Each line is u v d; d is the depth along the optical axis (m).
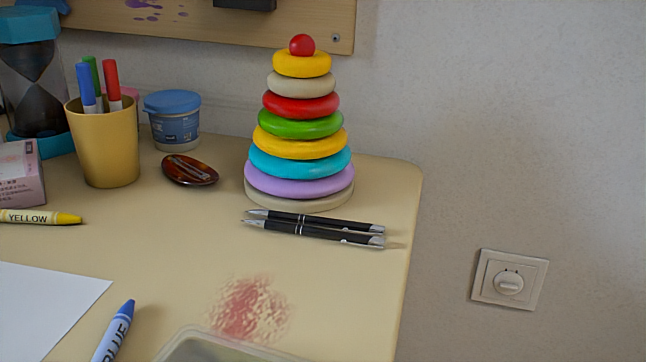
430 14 0.557
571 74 0.549
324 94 0.482
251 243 0.455
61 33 0.682
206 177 0.537
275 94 0.493
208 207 0.507
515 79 0.565
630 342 0.679
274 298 0.391
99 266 0.418
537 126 0.582
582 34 0.529
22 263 0.418
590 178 0.594
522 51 0.551
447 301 0.723
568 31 0.531
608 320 0.672
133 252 0.437
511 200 0.631
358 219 0.498
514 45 0.550
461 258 0.685
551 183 0.608
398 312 0.384
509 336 0.723
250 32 0.601
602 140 0.572
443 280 0.708
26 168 0.493
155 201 0.514
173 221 0.482
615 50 0.528
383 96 0.611
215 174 0.550
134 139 0.530
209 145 0.641
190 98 0.615
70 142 0.600
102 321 0.363
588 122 0.567
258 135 0.507
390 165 0.609
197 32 0.617
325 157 0.506
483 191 0.634
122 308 0.359
